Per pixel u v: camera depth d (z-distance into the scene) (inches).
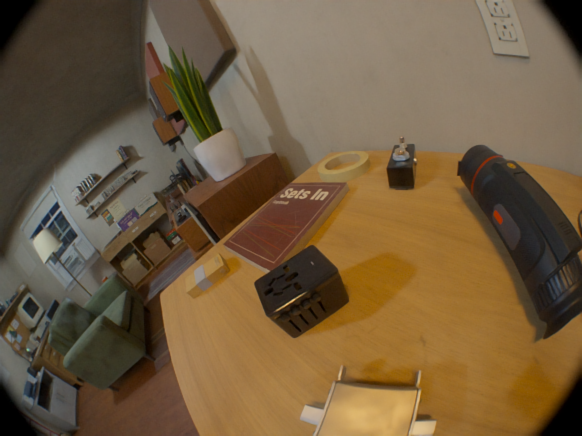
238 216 20.72
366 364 3.80
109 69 36.03
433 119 9.77
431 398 2.15
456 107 7.85
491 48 3.19
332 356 4.41
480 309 3.07
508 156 6.32
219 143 19.40
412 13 5.29
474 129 7.66
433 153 10.48
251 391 4.15
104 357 25.43
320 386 3.76
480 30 2.91
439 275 4.73
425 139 11.25
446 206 6.67
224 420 3.33
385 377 3.26
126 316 39.18
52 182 46.43
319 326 5.41
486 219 4.93
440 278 4.63
